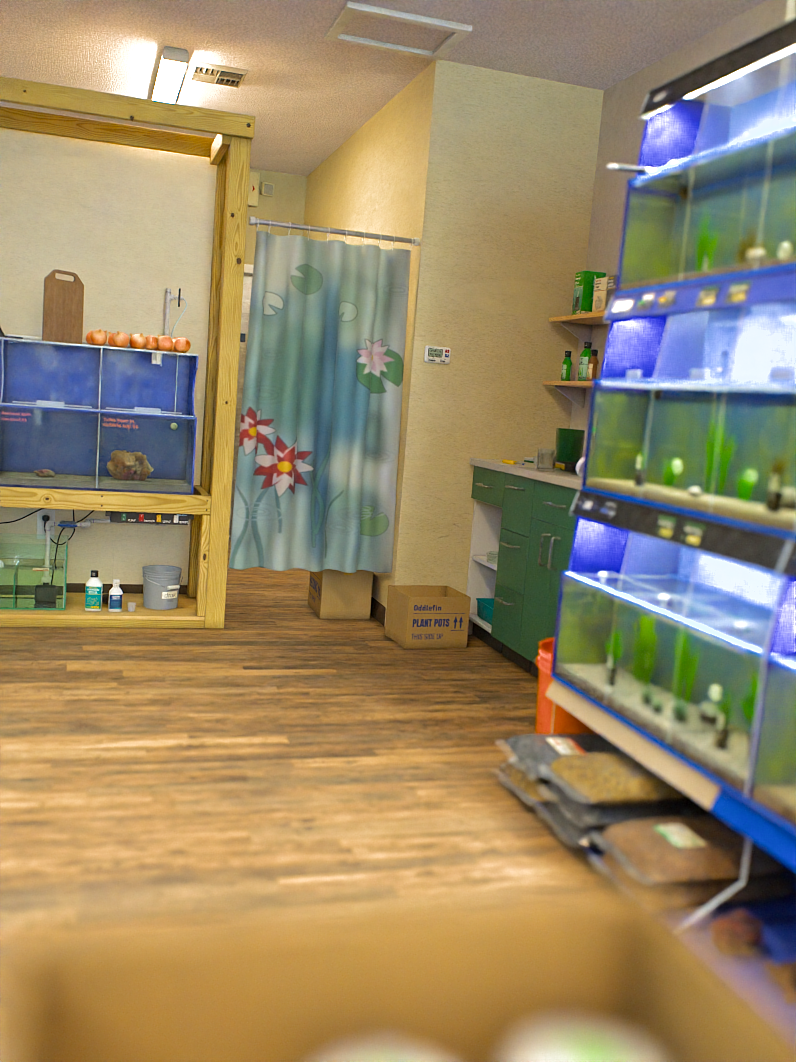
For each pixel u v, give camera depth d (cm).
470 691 407.5
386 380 484.1
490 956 46.3
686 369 308.6
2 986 37.1
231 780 295.9
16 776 286.4
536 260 493.7
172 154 493.3
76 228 485.6
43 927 209.5
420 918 44.9
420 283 478.3
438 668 439.0
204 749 319.4
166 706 358.8
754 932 210.6
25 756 301.8
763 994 40.4
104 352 484.4
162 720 343.6
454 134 472.2
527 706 393.0
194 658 424.5
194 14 431.7
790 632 215.5
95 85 548.6
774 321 278.1
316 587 529.3
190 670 406.3
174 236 499.4
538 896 47.2
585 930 47.6
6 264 478.9
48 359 477.5
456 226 479.3
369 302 473.0
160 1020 42.0
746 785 219.4
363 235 470.7
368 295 472.7
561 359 505.6
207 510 470.2
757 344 284.9
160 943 41.5
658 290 274.3
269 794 287.9
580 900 47.3
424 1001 45.6
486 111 475.0
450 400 491.7
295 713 362.3
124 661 411.7
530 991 47.2
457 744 342.7
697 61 414.3
